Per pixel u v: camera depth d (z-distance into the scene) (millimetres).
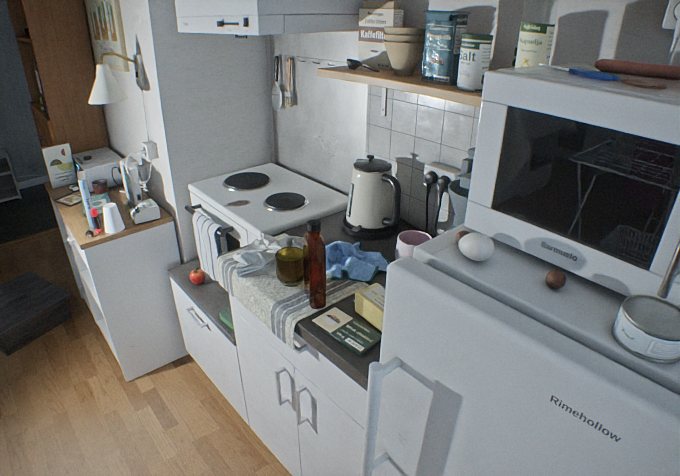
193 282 1756
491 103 629
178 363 2143
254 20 1133
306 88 1691
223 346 1606
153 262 1889
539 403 525
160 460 1653
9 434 1708
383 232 1396
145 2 1464
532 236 646
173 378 2052
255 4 1106
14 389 1928
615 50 861
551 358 495
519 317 553
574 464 508
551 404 511
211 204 1638
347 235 1424
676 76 653
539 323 544
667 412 410
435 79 1050
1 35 3637
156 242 1865
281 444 1481
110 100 1588
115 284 1804
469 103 934
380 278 1207
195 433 1779
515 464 586
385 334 727
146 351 2028
